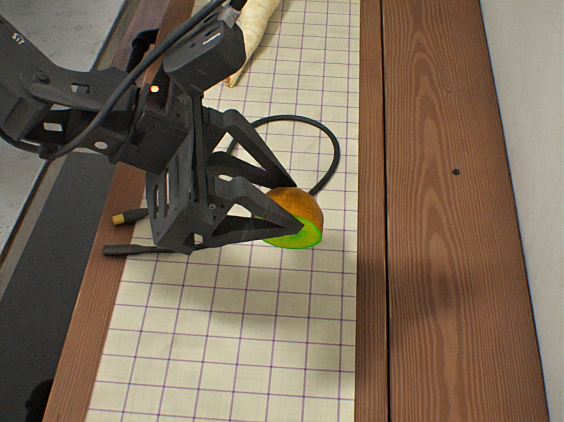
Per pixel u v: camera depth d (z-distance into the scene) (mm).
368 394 717
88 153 1661
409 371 733
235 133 641
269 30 1089
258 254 823
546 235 758
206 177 589
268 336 755
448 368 736
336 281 801
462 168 916
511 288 800
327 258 821
